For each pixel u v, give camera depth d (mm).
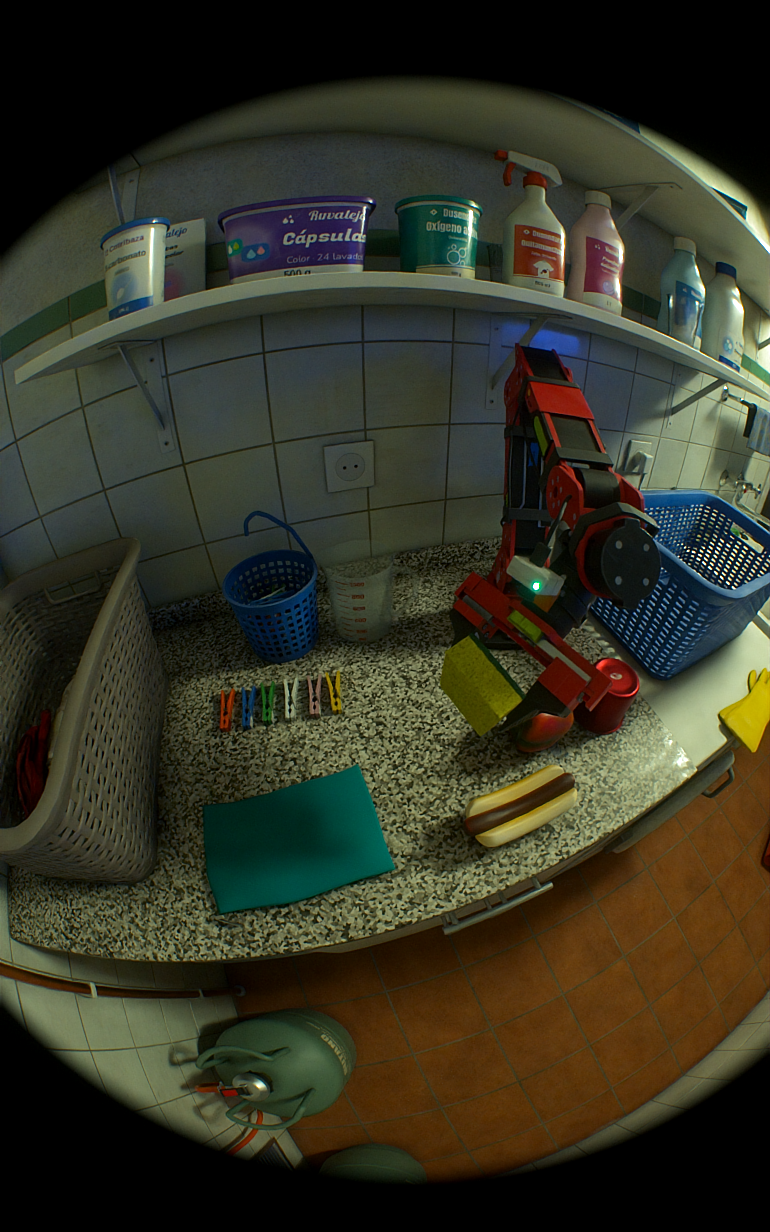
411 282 274
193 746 488
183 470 512
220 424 490
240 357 434
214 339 399
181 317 244
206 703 545
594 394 647
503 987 814
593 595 344
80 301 251
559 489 342
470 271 325
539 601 339
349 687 579
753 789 1208
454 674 331
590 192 258
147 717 449
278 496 606
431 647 642
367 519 694
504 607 386
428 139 225
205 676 585
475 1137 350
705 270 437
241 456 537
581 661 330
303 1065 392
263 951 297
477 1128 385
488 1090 516
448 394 579
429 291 298
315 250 265
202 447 502
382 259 390
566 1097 438
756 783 1227
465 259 308
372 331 471
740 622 649
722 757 705
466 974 859
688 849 1082
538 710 349
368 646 642
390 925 333
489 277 444
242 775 462
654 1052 490
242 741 501
